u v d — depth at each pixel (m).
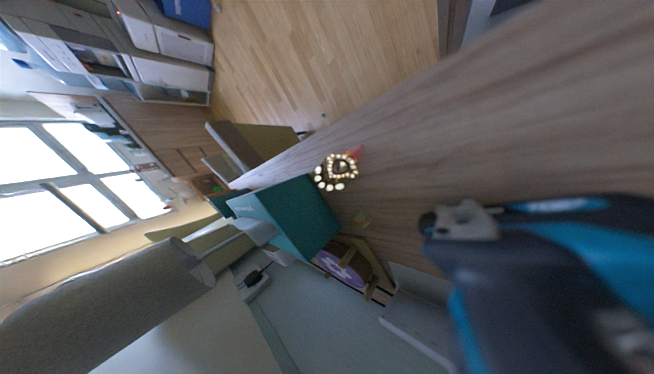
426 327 0.135
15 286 1.154
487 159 0.076
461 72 0.065
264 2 0.737
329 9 0.596
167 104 1.622
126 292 0.219
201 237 0.506
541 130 0.061
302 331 0.271
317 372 0.211
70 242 1.370
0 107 1.236
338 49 0.654
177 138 1.629
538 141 0.063
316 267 0.407
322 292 0.338
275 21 0.755
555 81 0.053
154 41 0.982
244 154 0.662
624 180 0.056
